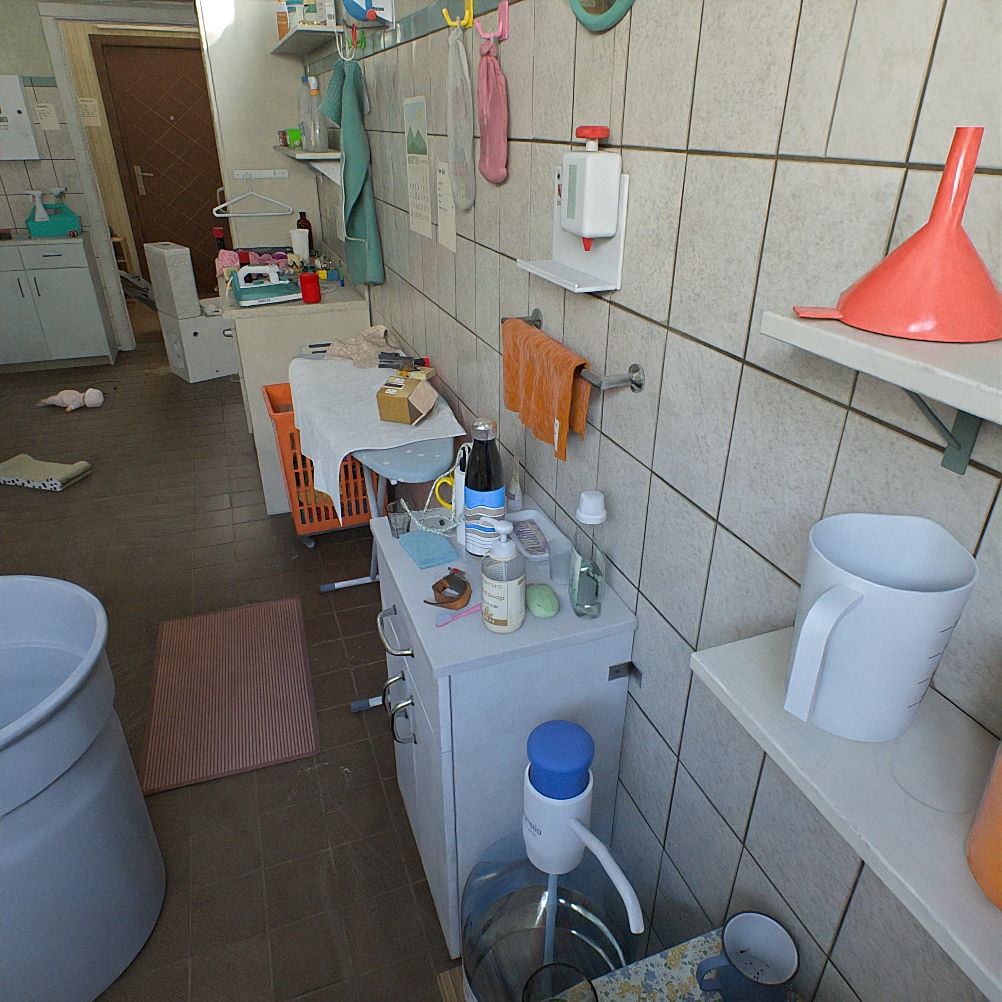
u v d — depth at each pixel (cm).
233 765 190.0
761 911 94.5
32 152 451.7
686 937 116.0
